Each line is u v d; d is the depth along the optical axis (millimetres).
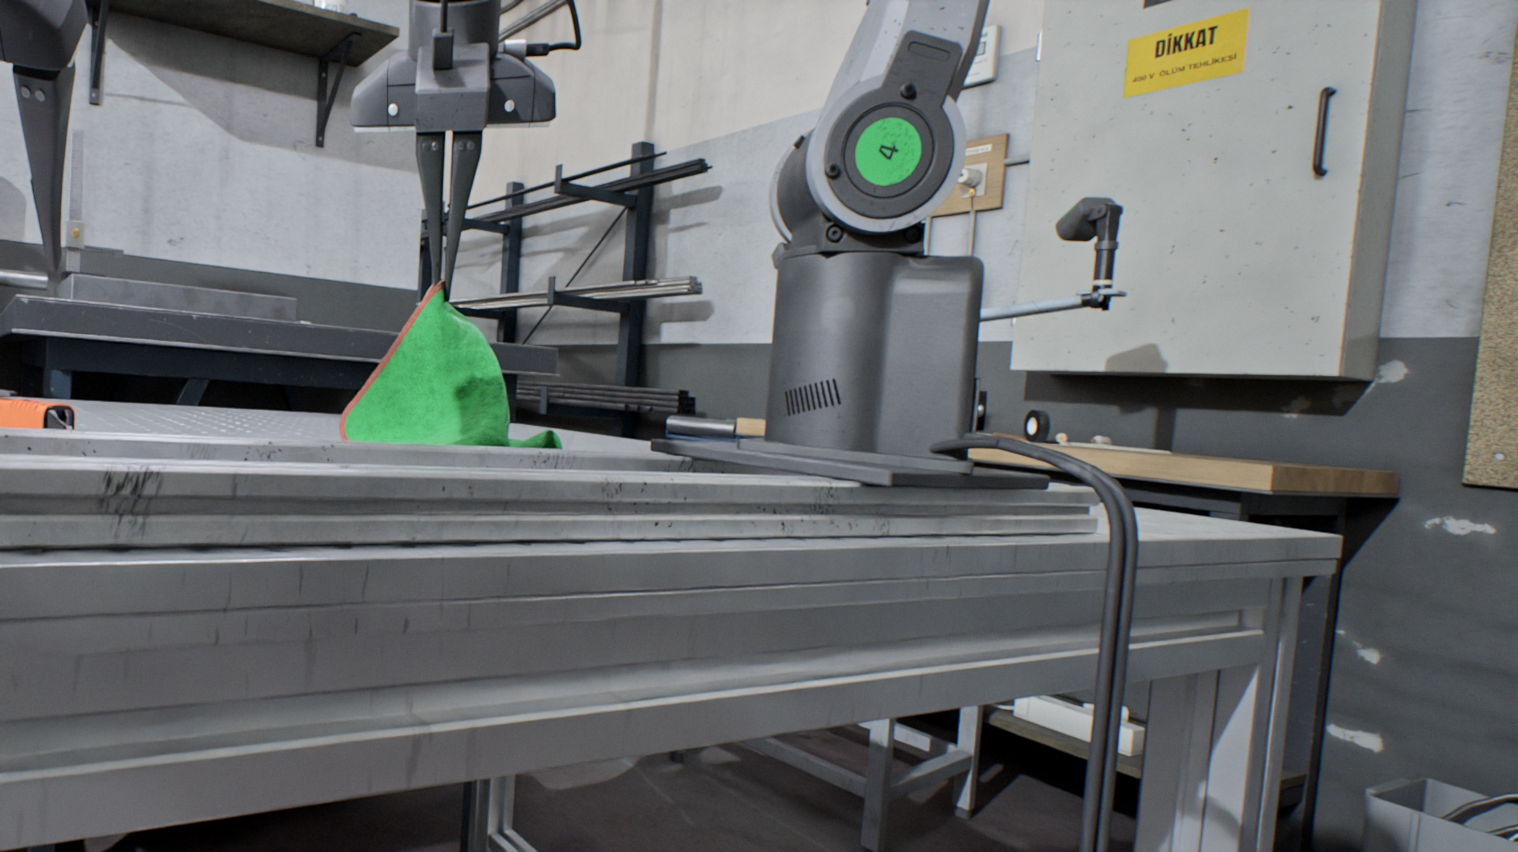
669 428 2899
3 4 302
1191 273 1860
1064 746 1803
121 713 240
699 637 313
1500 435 1569
